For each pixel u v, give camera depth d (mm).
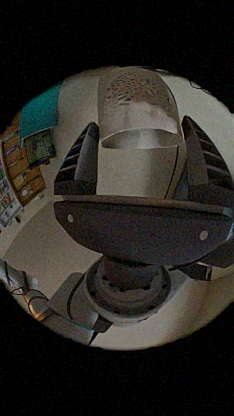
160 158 310
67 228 59
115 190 560
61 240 1324
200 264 576
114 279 51
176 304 597
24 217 1322
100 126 51
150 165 353
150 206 56
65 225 59
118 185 521
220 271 450
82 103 213
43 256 1009
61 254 1140
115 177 493
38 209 1744
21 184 1031
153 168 355
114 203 63
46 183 1503
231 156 111
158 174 361
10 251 644
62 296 67
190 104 82
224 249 243
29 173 1152
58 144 528
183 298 647
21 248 900
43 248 1118
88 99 190
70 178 83
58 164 727
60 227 1514
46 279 728
